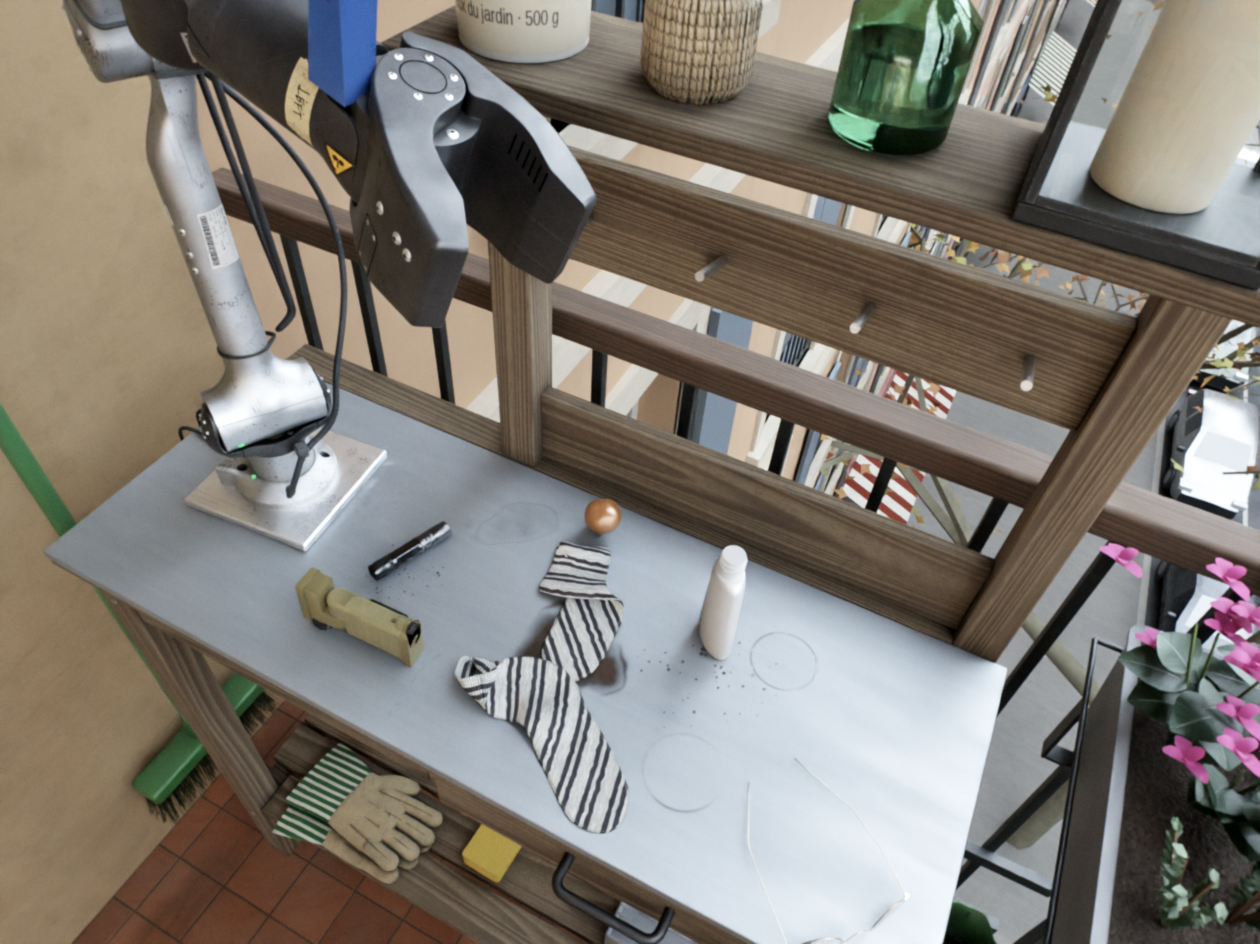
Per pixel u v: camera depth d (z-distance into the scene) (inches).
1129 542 31.12
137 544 35.28
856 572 35.22
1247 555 29.46
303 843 59.97
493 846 51.33
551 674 32.11
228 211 42.49
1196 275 17.87
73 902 53.57
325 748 56.23
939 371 27.47
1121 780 27.16
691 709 31.72
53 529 42.29
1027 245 18.99
